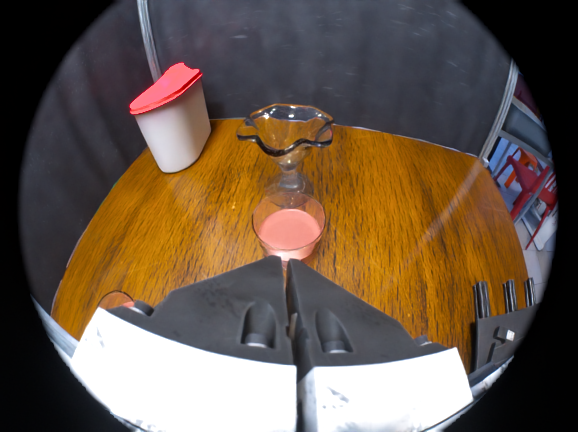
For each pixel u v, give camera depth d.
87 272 0.255
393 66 0.343
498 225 0.286
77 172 0.281
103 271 0.260
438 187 0.353
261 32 0.342
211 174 0.390
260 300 0.057
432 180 0.366
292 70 0.408
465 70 0.280
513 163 0.912
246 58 0.399
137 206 0.348
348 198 0.341
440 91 0.349
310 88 0.433
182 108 0.326
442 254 0.266
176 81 0.322
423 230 0.295
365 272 0.262
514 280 0.208
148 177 0.400
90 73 0.234
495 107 0.305
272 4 0.287
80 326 0.189
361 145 0.434
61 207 0.247
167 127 0.321
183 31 0.344
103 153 0.345
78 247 0.286
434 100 0.371
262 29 0.336
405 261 0.266
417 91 0.368
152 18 0.300
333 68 0.387
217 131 0.492
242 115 0.524
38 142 0.161
